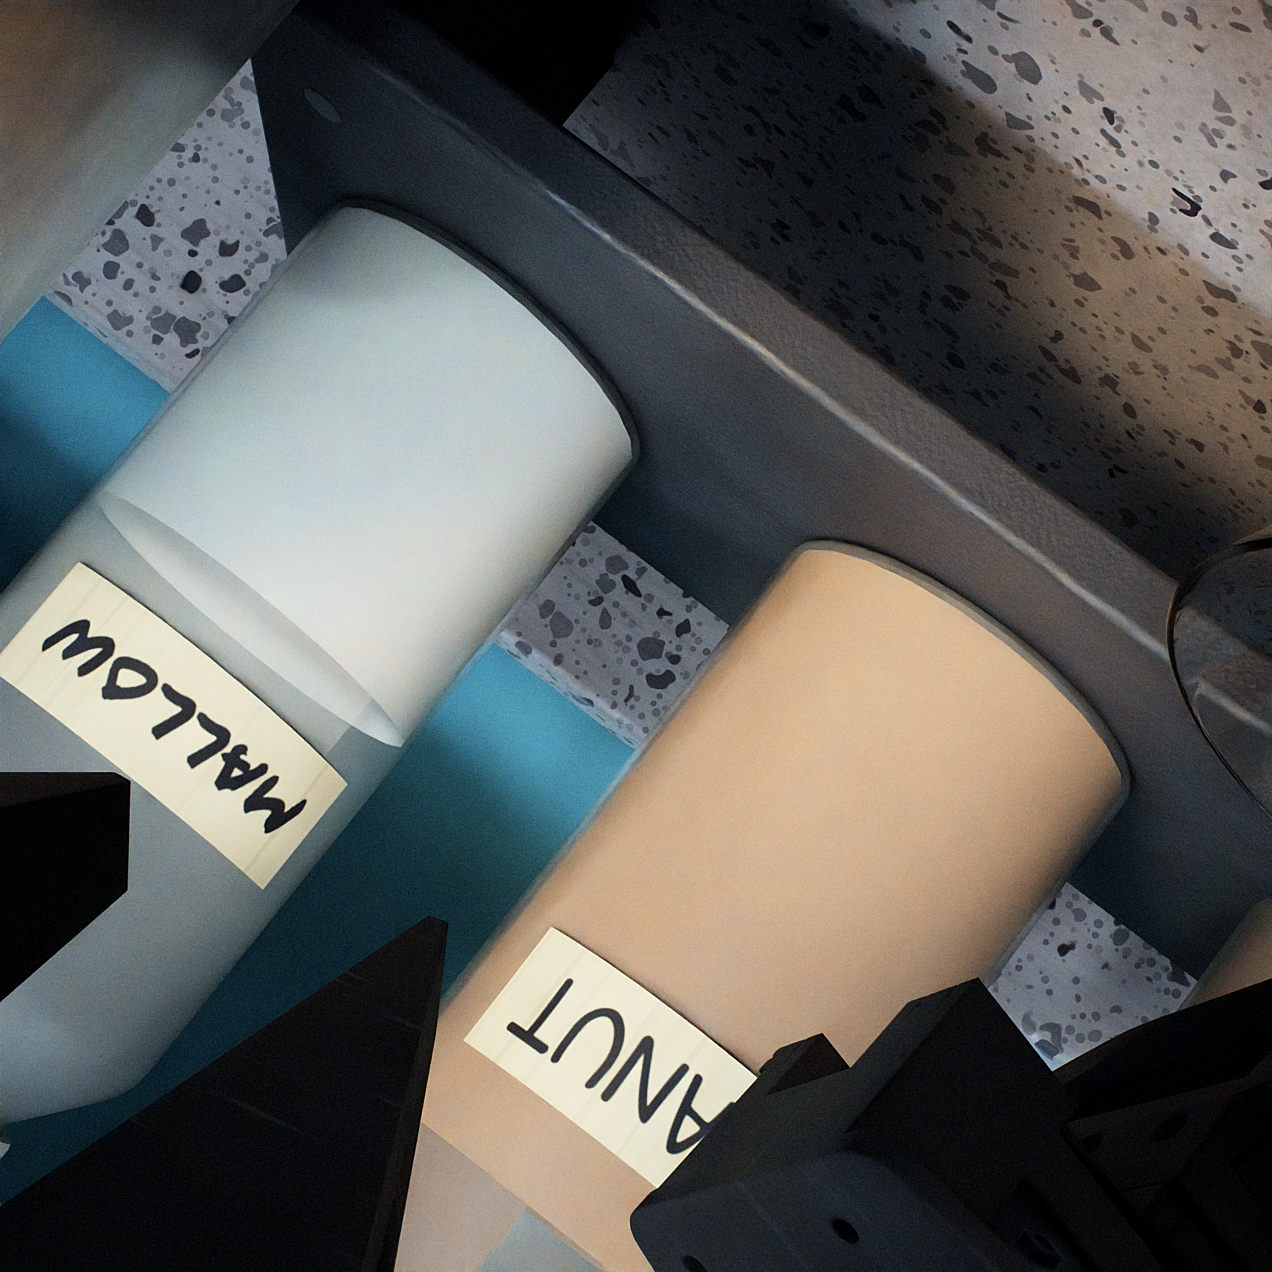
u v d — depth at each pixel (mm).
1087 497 584
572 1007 404
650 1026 400
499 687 658
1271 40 390
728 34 510
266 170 659
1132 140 441
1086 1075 266
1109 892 510
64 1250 114
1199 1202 223
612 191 394
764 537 465
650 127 574
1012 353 546
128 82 299
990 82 457
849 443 395
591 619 638
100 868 176
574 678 635
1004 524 385
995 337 545
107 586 424
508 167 395
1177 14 400
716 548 492
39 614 427
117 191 325
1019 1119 218
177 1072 636
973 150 482
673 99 553
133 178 328
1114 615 384
